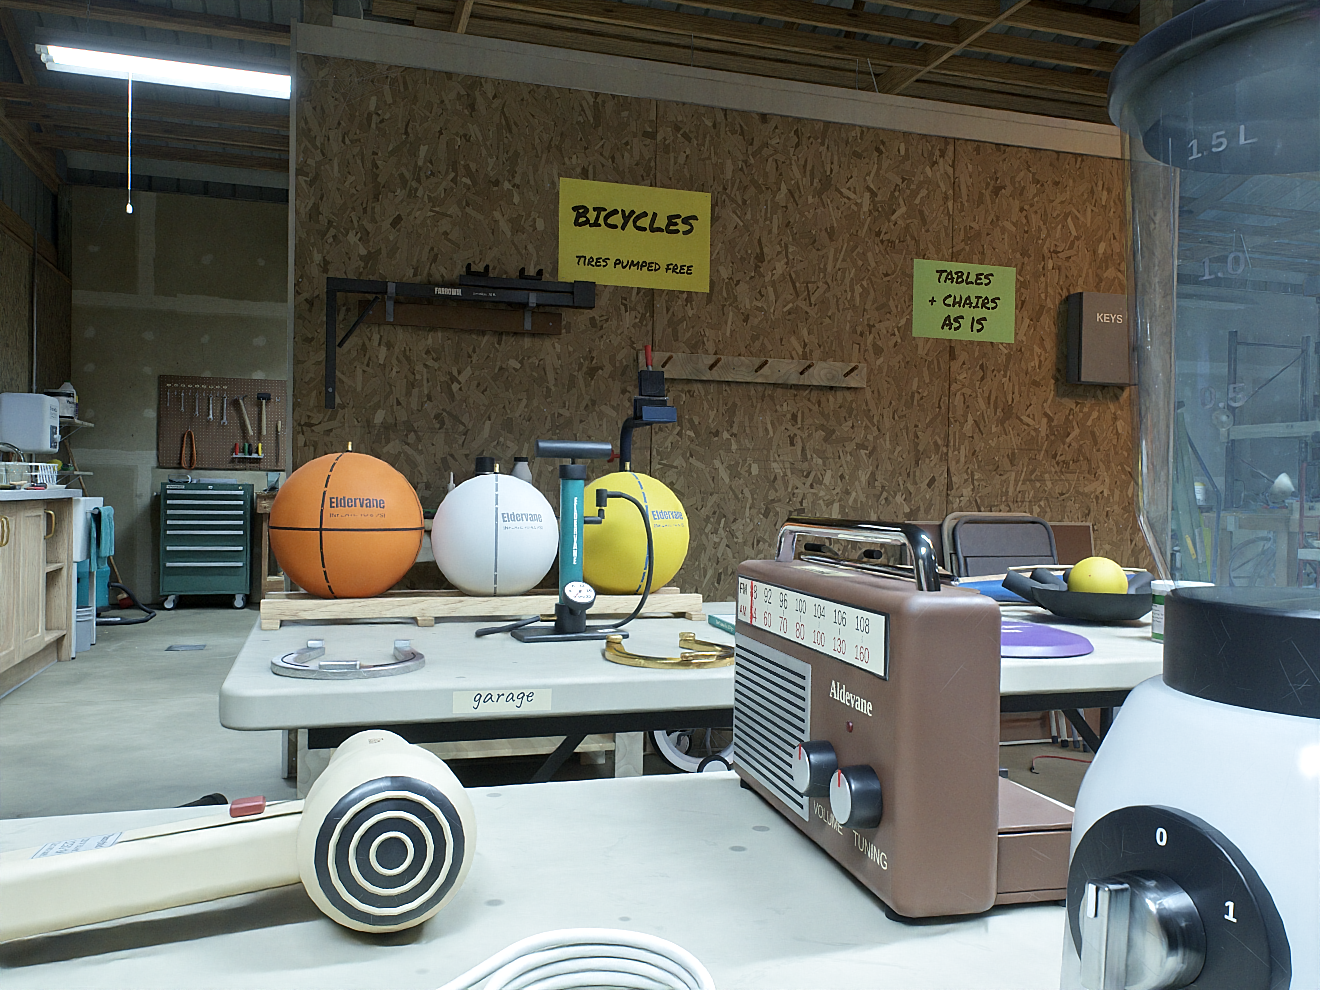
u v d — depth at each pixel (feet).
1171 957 0.999
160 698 15.432
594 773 11.731
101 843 1.585
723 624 5.419
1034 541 13.679
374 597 5.748
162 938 1.647
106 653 19.394
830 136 13.135
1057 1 24.536
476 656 4.435
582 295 11.906
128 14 17.988
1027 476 14.055
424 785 1.632
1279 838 1.000
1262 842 1.007
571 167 12.179
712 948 1.641
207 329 27.506
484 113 11.878
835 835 1.958
